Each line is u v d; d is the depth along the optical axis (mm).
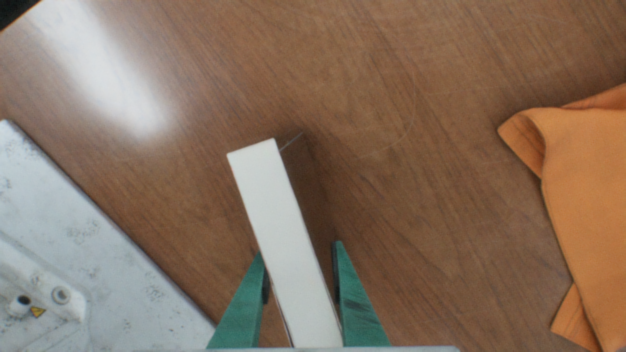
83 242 390
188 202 394
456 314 405
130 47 376
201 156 388
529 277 400
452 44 372
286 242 181
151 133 386
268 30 372
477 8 368
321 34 372
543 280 400
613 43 370
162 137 386
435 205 392
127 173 391
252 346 150
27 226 389
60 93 382
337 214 394
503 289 402
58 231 389
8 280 380
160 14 372
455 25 370
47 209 386
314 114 382
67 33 375
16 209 386
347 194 391
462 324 407
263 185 178
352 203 392
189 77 379
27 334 348
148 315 399
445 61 374
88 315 395
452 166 387
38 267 384
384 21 370
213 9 371
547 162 367
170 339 402
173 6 371
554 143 354
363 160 387
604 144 369
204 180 391
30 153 379
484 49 372
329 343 187
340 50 374
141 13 372
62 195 384
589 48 371
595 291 394
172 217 396
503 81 376
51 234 389
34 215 387
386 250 398
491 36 371
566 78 375
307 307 185
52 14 373
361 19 370
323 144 385
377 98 379
